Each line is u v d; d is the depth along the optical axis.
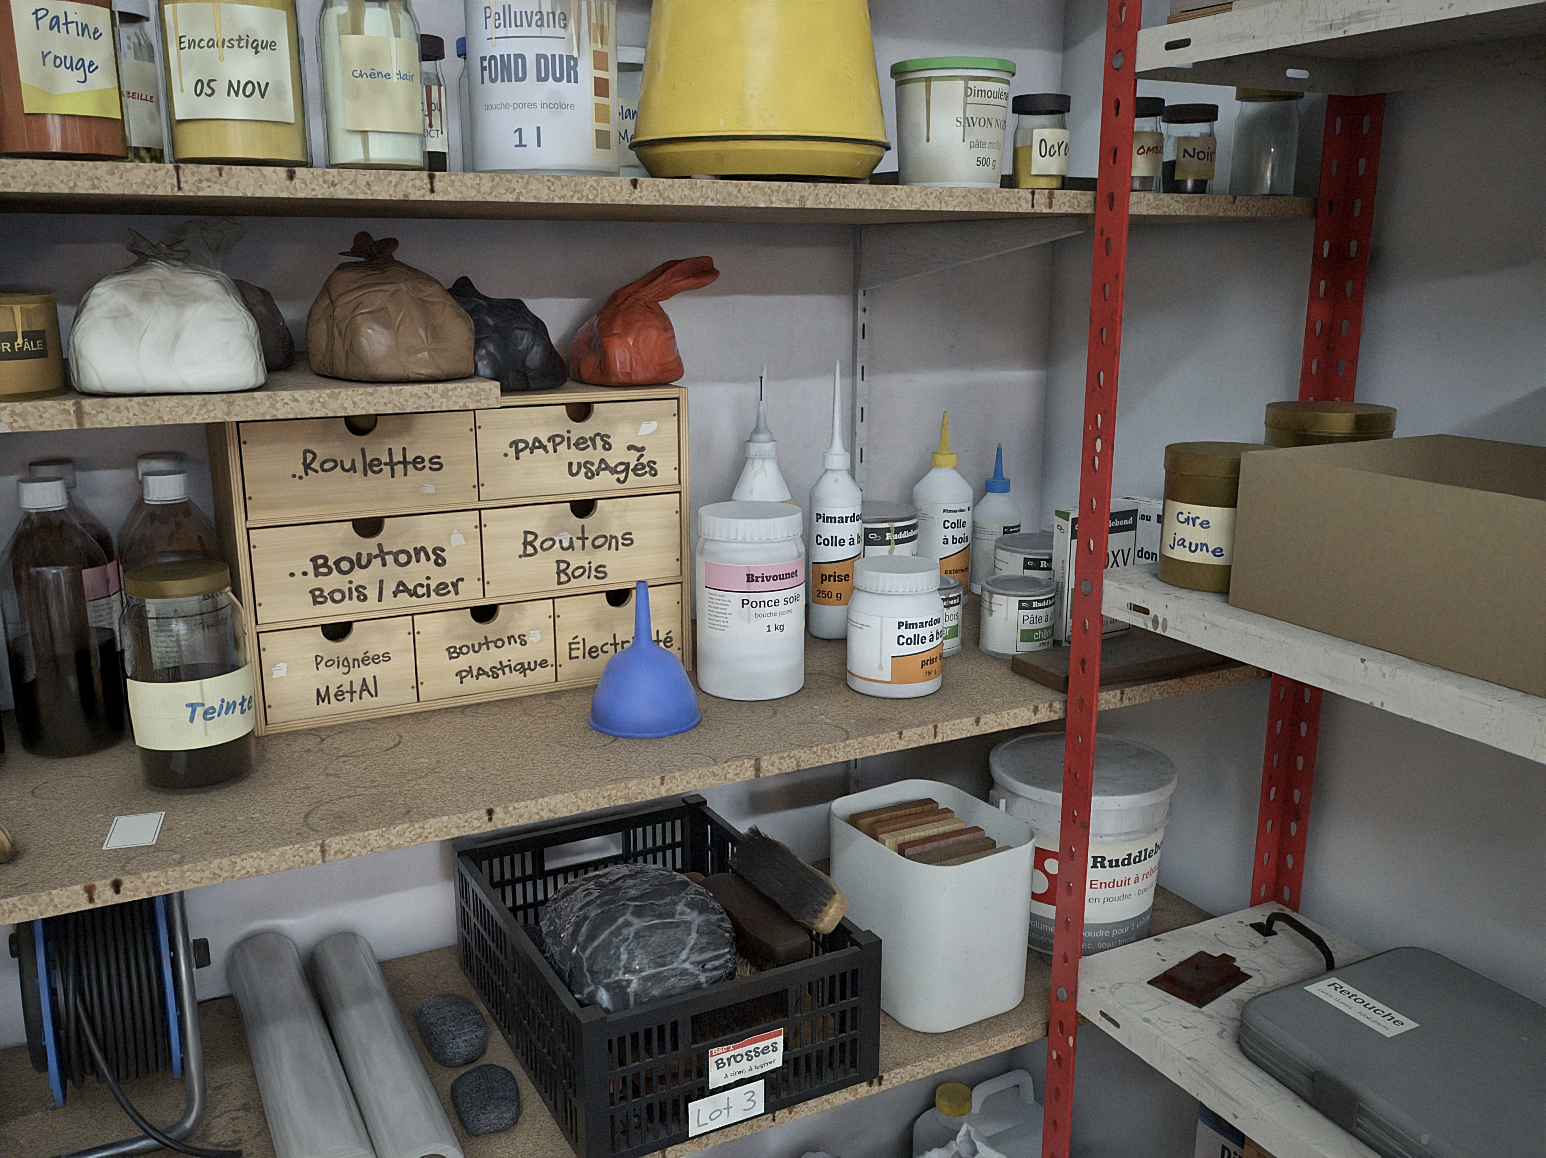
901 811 1.458
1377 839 1.373
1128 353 1.615
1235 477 1.136
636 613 1.202
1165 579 1.198
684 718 1.199
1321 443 1.199
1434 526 0.944
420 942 1.517
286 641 1.182
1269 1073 1.159
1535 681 0.890
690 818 1.553
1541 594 0.880
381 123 0.899
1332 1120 1.100
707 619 1.277
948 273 1.651
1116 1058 1.783
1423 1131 1.016
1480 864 1.272
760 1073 1.274
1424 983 1.221
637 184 0.980
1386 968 1.247
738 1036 1.184
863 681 1.294
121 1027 1.144
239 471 1.131
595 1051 1.115
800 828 1.729
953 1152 1.554
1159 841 1.489
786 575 1.261
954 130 1.128
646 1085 1.200
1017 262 1.695
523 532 1.260
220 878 0.948
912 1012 1.343
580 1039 1.112
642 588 1.196
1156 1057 1.222
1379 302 1.301
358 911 1.474
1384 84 1.243
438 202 0.948
